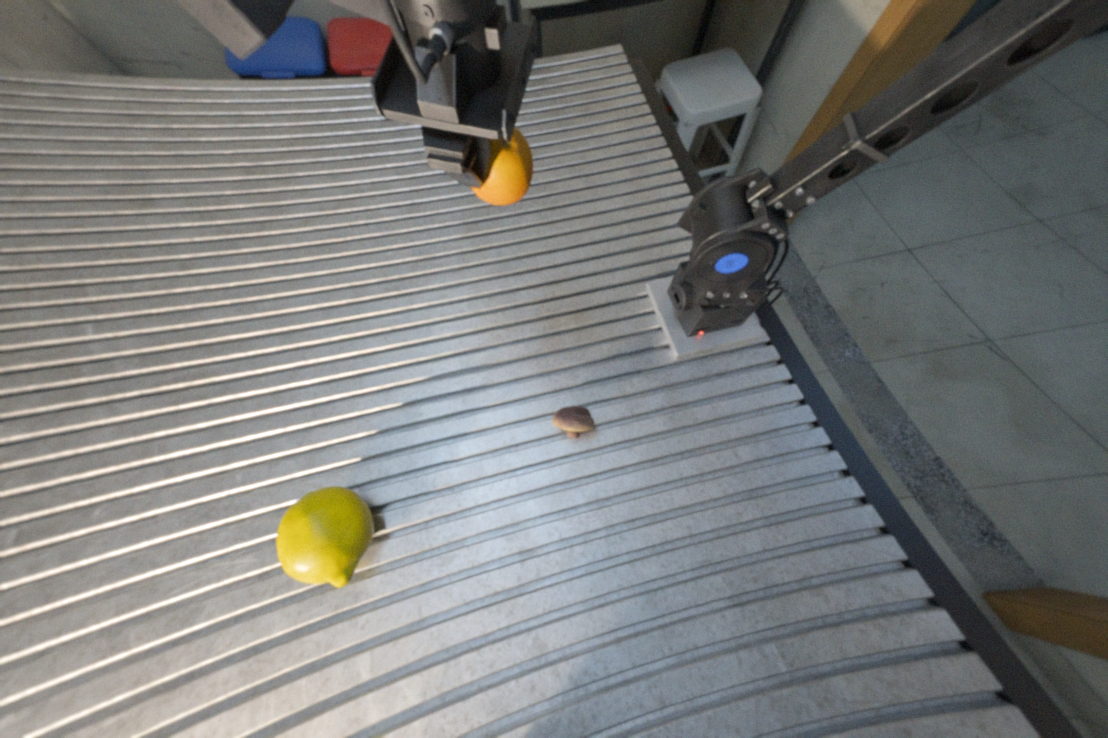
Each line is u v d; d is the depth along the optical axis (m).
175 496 0.453
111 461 0.470
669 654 0.388
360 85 0.762
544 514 0.439
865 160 0.317
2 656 0.406
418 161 0.685
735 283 0.420
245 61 1.351
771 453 0.469
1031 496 1.266
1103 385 1.412
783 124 1.444
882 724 0.377
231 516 0.443
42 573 0.429
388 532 0.443
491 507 0.453
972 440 1.331
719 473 0.470
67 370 0.516
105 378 0.516
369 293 0.568
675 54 1.831
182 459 0.481
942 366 1.439
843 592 0.413
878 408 1.372
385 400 0.497
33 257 0.582
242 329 0.541
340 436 0.478
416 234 0.616
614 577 0.413
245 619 0.415
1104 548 1.219
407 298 0.565
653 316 0.552
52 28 1.423
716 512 0.441
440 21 0.233
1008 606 1.109
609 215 0.635
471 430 0.480
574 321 0.549
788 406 0.507
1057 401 1.389
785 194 0.344
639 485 0.452
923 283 1.588
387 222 0.636
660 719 0.378
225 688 0.386
